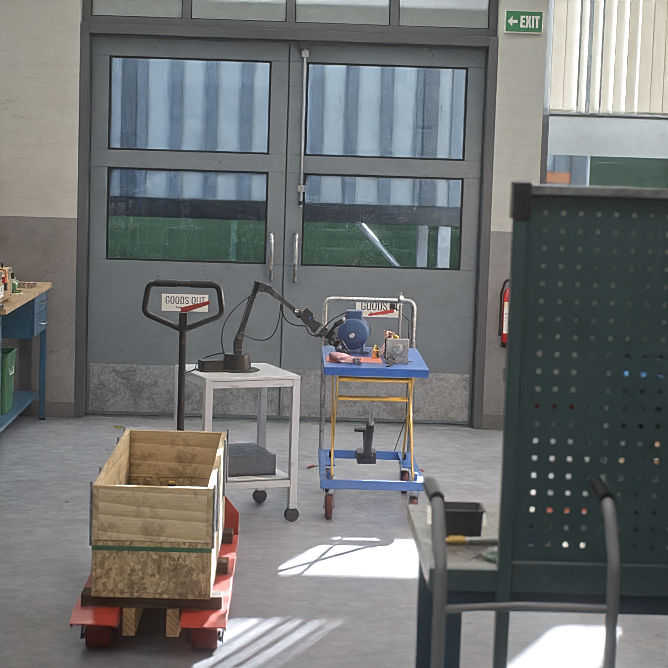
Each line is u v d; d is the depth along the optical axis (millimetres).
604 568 3721
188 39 10892
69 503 8472
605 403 3695
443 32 10914
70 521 8080
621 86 10930
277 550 7644
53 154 10848
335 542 7833
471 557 3872
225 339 11135
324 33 10802
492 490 9136
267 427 10901
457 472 9608
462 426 11171
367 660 6063
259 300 11111
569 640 6392
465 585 3719
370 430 8611
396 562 7496
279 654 6099
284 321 11130
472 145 11029
